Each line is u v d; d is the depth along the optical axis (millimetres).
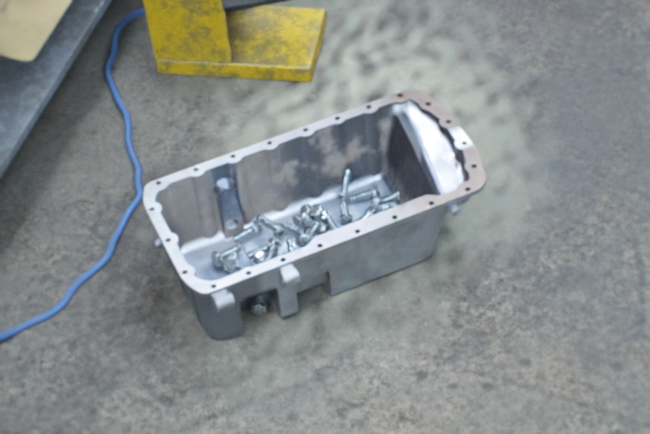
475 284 2218
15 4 2335
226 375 2146
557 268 2226
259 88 2519
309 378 2132
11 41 2305
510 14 2591
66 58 2393
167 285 2260
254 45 2542
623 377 2095
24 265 2306
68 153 2453
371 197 2311
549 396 2083
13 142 2280
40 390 2153
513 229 2281
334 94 2497
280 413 2097
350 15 2620
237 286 2104
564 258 2238
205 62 2526
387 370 2131
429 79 2503
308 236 2252
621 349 2125
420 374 2122
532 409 2072
